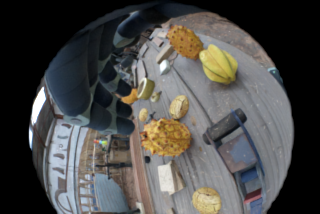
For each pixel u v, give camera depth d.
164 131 0.168
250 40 0.413
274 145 0.089
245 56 0.124
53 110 4.479
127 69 4.329
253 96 0.127
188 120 0.260
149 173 0.386
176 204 0.246
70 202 3.272
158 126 0.161
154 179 0.352
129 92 0.074
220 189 0.161
